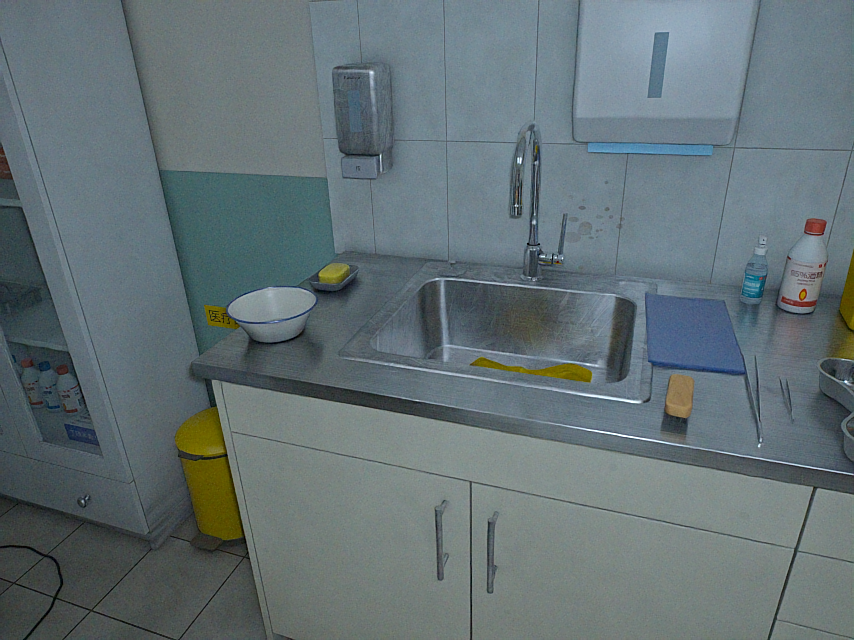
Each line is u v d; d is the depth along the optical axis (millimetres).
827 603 918
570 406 942
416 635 1287
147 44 1592
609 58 1115
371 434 1092
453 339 1481
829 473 792
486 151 1397
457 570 1162
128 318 1706
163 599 1754
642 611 1048
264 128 1578
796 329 1140
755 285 1222
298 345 1158
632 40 1090
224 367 1093
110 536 1983
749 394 949
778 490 869
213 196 1721
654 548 985
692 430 876
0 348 1721
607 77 1129
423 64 1364
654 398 953
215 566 1855
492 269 1468
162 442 1890
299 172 1596
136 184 1677
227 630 1655
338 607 1340
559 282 1380
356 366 1078
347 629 1362
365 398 1008
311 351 1135
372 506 1169
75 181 1498
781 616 956
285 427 1160
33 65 1365
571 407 940
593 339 1359
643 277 1394
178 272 1869
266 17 1452
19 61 1334
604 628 1095
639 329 1159
